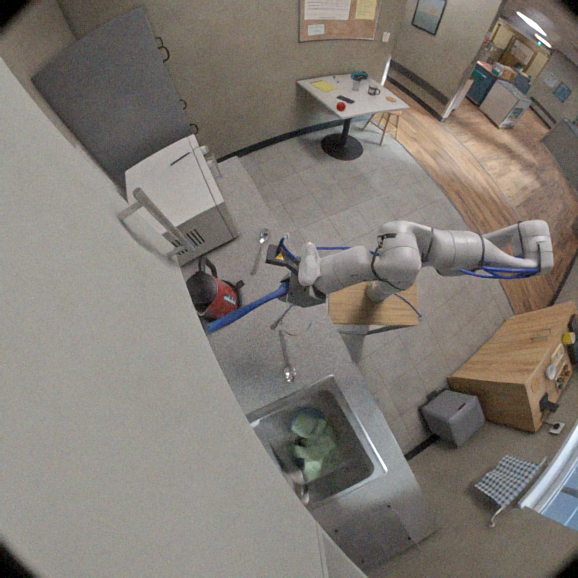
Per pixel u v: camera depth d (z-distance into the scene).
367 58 1.509
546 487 0.374
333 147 2.240
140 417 0.121
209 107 1.505
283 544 0.147
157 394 0.155
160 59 0.476
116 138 0.668
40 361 0.064
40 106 0.282
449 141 2.396
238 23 0.882
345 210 2.044
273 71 1.415
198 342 0.307
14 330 0.053
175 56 0.935
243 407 0.802
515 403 0.895
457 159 2.302
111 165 0.764
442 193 2.132
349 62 1.525
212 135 1.801
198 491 0.121
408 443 1.519
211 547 0.082
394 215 2.039
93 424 0.079
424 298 1.835
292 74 1.508
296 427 0.880
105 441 0.080
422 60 1.971
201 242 0.861
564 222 2.164
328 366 0.844
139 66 0.454
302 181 2.128
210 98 1.426
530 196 2.234
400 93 2.686
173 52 0.897
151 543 0.053
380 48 1.399
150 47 0.408
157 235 0.328
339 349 0.860
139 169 0.775
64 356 0.083
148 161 0.784
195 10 0.658
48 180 0.098
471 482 0.786
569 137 1.924
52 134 0.100
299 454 0.841
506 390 0.967
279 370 0.841
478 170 2.276
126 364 0.137
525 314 1.460
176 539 0.068
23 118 0.058
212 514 0.112
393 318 0.949
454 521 0.594
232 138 1.951
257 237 0.977
